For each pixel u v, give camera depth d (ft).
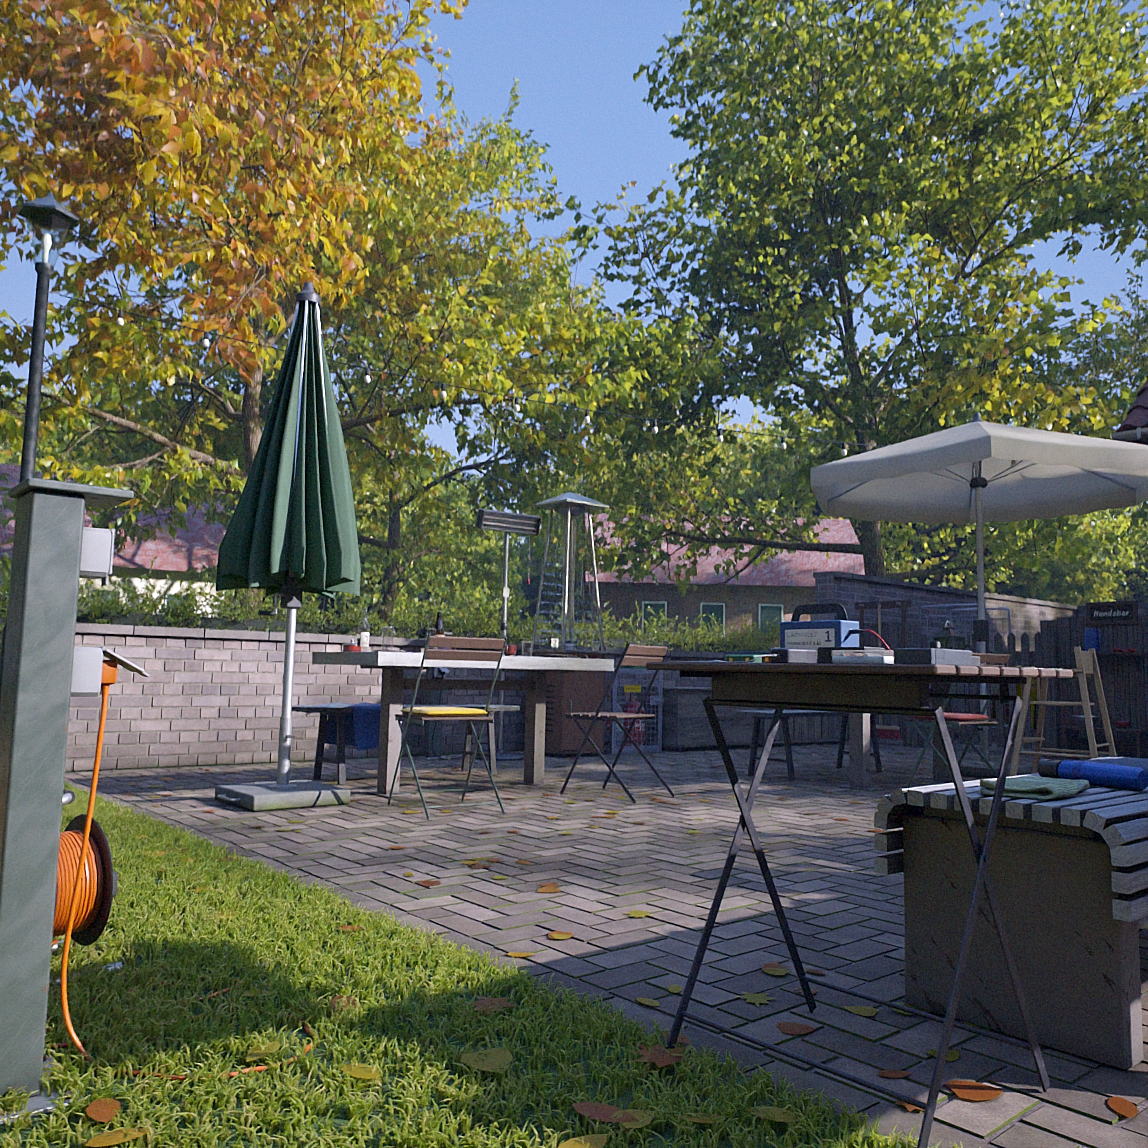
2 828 4.877
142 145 43.426
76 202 53.050
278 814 14.492
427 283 80.679
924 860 6.577
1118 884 5.498
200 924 7.926
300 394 16.050
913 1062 5.619
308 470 15.906
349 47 46.142
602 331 63.417
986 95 76.409
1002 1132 4.795
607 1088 5.165
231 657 21.688
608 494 89.119
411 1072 5.257
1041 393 55.760
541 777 19.087
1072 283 56.455
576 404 68.188
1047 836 5.975
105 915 6.895
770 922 8.757
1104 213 70.956
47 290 19.025
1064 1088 5.303
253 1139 4.390
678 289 76.936
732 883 10.355
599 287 68.711
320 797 15.355
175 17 50.990
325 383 16.413
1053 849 5.941
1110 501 24.968
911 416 60.424
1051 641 28.791
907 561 157.524
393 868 10.762
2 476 90.670
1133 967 5.686
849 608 35.483
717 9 68.216
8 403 52.895
